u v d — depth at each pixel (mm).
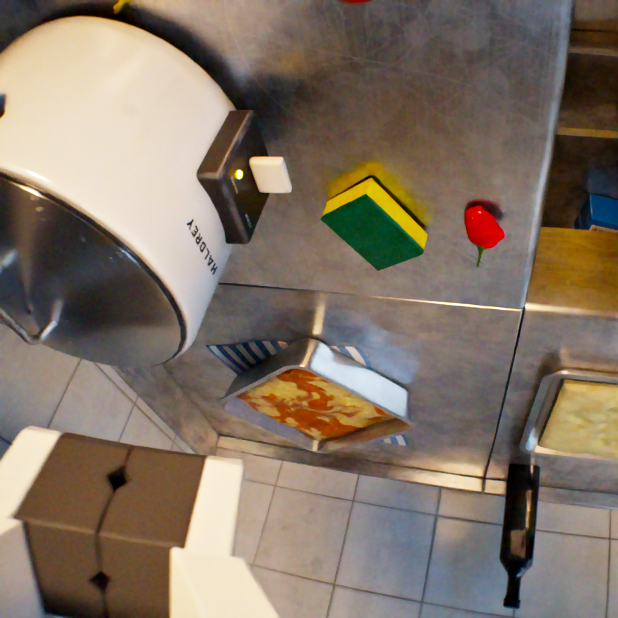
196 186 453
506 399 900
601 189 1030
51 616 453
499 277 653
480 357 812
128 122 409
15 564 53
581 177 1021
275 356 938
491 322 732
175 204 430
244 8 442
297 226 668
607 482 1104
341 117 518
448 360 841
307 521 1277
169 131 435
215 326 934
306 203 630
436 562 1167
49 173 360
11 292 476
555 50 405
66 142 375
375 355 883
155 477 63
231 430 1380
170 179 428
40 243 400
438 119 492
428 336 799
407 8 410
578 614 1041
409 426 920
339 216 589
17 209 375
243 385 990
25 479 58
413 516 1238
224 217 488
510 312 704
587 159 982
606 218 1006
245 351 981
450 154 522
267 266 752
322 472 1342
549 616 1052
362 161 558
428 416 1027
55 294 456
